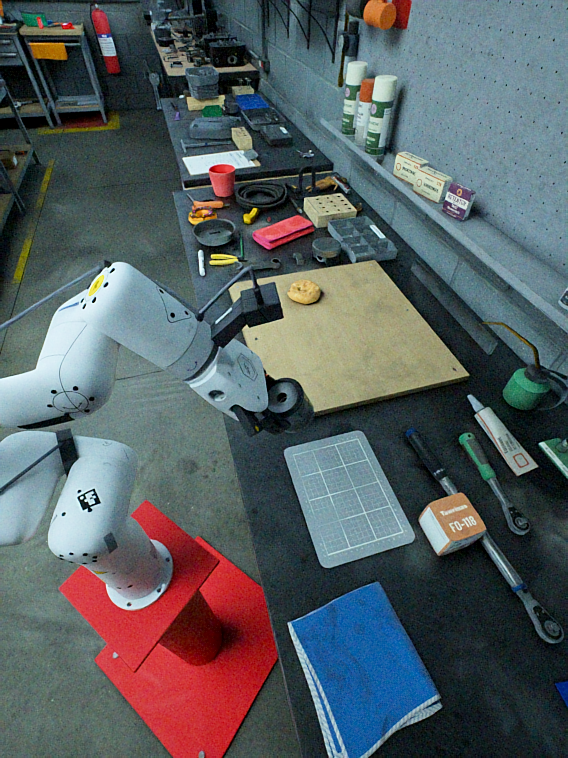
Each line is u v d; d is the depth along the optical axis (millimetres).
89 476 545
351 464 765
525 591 598
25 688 1237
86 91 5355
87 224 3298
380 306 1075
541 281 786
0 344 2300
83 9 4835
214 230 1378
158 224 3290
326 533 675
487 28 863
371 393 867
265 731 1163
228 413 498
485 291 1041
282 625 586
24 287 2687
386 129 1210
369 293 1116
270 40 2304
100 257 2944
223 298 1133
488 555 652
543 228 819
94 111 5526
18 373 2142
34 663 1278
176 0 4007
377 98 1151
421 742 503
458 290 1145
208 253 1301
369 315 1049
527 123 810
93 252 2993
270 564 645
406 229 1338
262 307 416
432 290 1141
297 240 1355
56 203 3570
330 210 1409
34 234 3194
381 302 1087
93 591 731
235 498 1650
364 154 1236
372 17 1112
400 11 1122
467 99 947
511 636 577
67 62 5113
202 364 447
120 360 2205
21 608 1381
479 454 753
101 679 1247
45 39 4538
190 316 435
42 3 4725
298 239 1359
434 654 562
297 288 1093
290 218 1399
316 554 655
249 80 2504
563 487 734
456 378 896
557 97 745
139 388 2064
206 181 1691
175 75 2552
